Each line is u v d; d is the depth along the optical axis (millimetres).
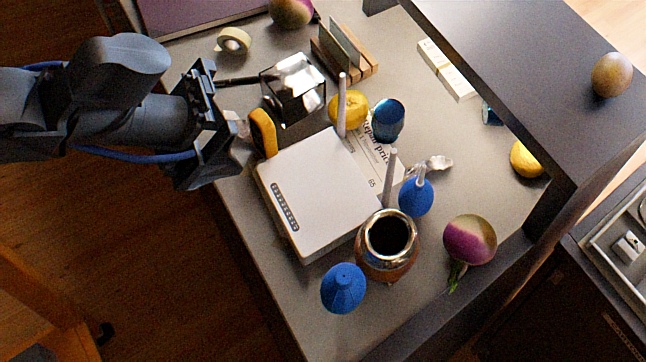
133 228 1499
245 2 1034
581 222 854
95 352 1140
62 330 1137
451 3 880
